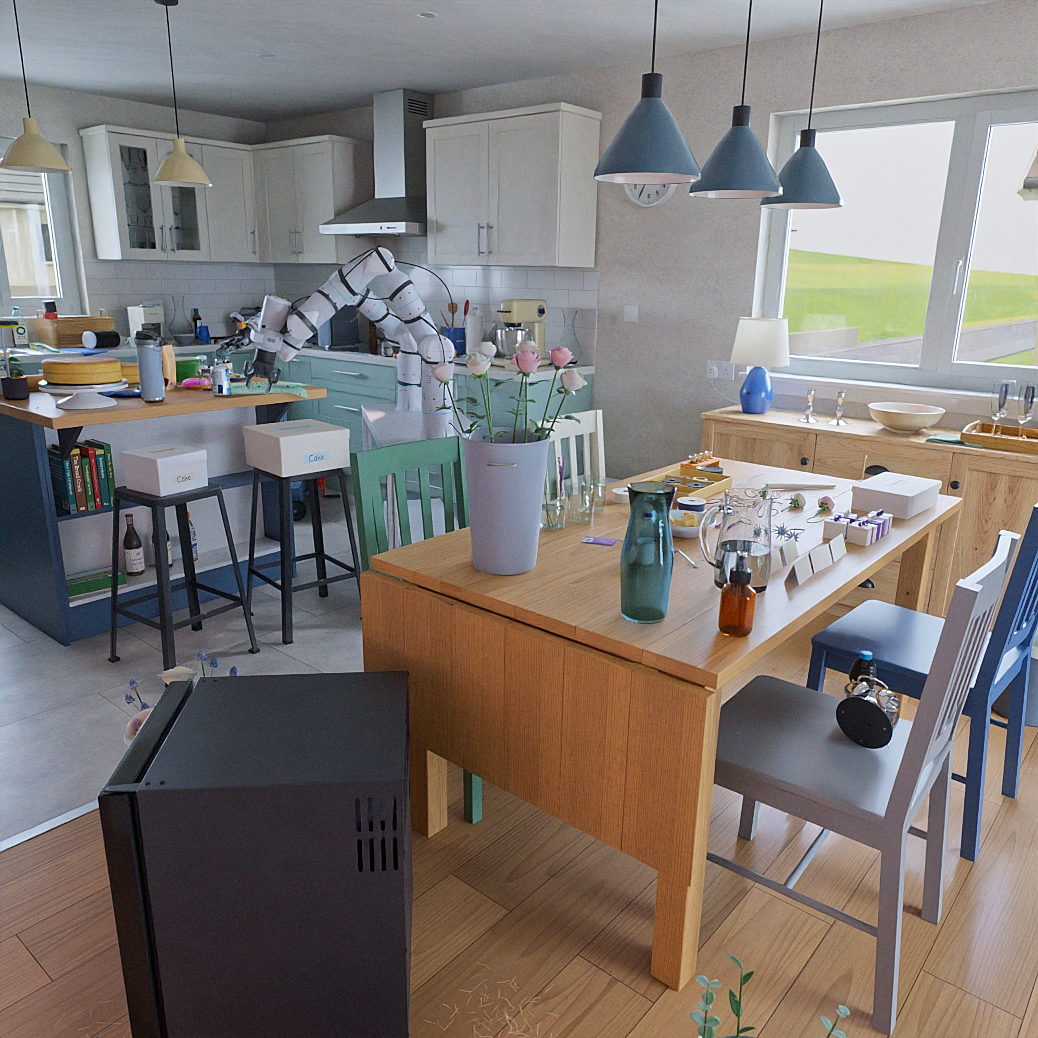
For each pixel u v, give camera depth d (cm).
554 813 169.2
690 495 244.8
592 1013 164.7
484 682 174.7
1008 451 306.7
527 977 172.8
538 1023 162.3
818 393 386.1
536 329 458.4
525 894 195.9
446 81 462.7
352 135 550.6
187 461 287.6
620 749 154.3
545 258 428.2
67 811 222.5
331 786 139.2
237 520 386.0
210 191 549.3
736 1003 119.2
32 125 299.1
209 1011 149.2
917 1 315.4
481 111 478.8
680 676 146.2
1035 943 184.3
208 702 163.6
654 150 164.7
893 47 339.0
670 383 436.1
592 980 172.4
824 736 179.1
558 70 432.8
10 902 190.4
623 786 155.7
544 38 374.5
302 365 538.5
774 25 348.7
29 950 177.2
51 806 224.4
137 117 538.9
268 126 604.4
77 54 419.0
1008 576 313.2
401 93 482.0
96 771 240.3
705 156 399.0
